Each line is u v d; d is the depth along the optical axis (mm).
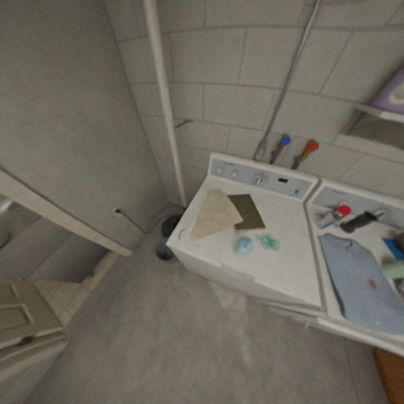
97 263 1120
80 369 716
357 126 472
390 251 494
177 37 494
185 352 827
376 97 366
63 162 566
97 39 499
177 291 1100
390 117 322
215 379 732
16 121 377
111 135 756
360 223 502
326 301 383
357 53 345
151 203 1423
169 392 682
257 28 397
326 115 512
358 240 536
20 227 628
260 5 350
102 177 790
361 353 781
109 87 642
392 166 527
